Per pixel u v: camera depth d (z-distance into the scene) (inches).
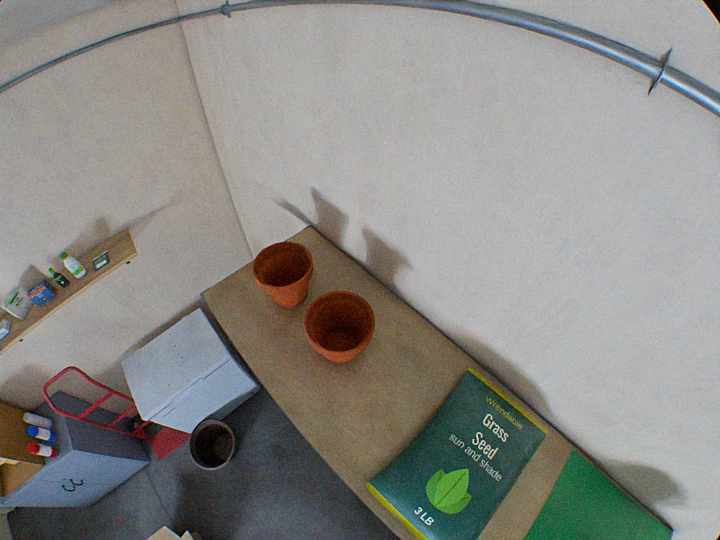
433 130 16.78
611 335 14.06
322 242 36.79
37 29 18.99
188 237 62.49
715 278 7.78
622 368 14.22
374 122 20.05
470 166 16.35
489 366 26.02
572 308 15.69
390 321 29.82
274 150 34.75
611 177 10.23
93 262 43.06
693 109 5.94
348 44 16.95
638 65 6.43
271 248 28.97
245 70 28.49
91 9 22.72
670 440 12.44
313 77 21.59
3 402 40.01
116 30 27.27
